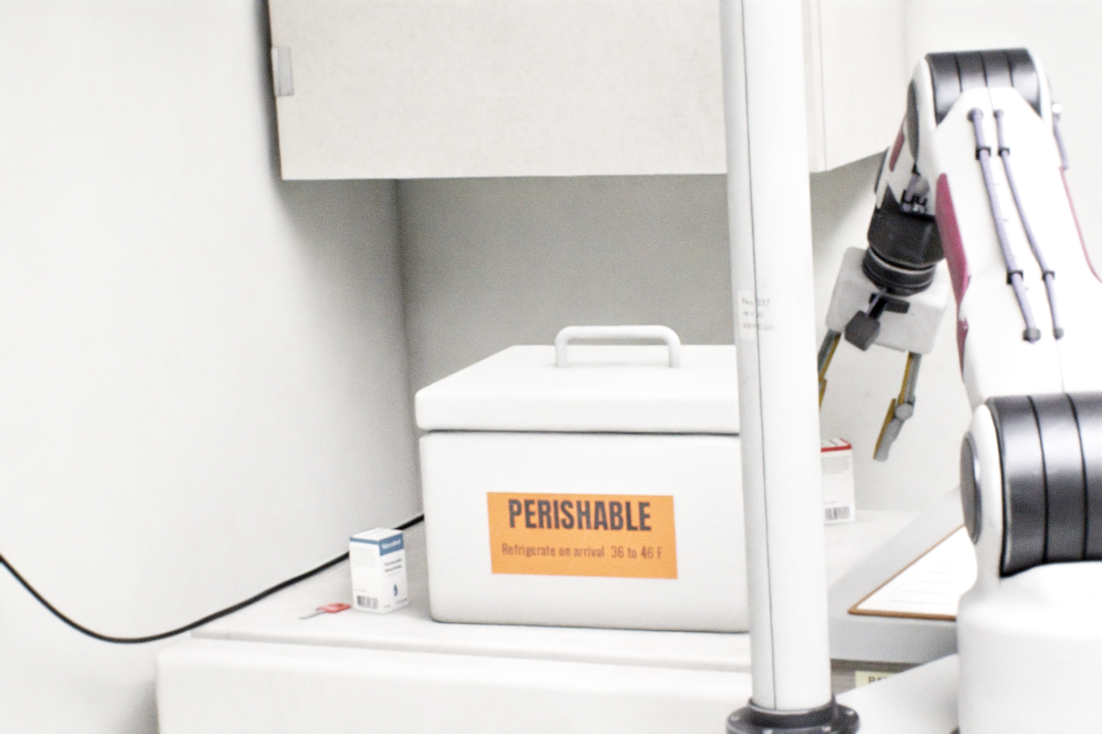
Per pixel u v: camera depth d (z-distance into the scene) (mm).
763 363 1762
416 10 2444
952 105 1975
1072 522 1672
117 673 2325
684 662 2138
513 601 2248
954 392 2588
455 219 2766
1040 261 1792
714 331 2675
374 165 2488
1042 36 2495
